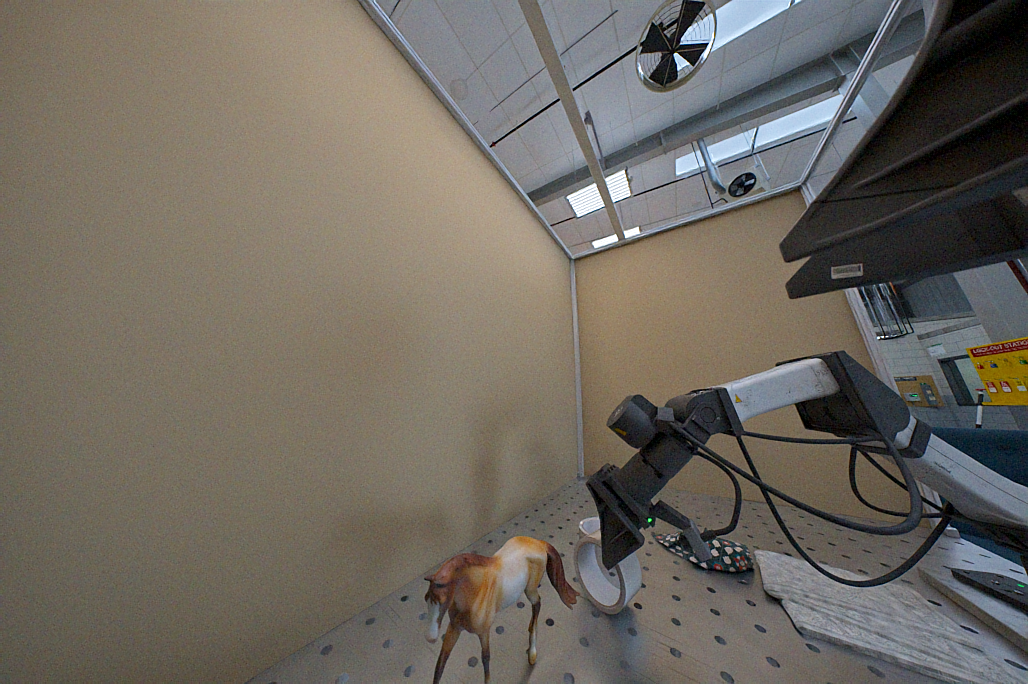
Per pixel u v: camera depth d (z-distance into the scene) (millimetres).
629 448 915
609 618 302
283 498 259
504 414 631
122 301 189
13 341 150
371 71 427
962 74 74
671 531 524
